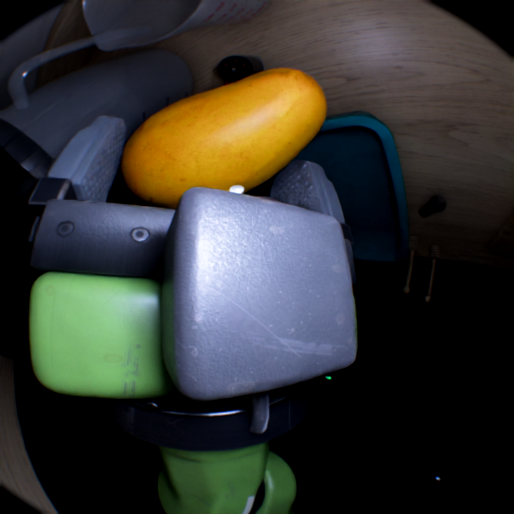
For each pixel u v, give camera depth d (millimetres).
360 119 111
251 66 101
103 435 975
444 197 181
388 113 128
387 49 61
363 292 2131
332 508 522
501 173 99
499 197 123
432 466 114
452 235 225
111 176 81
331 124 127
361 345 2583
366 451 1535
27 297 1974
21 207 607
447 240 240
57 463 389
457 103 74
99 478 462
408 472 505
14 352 1225
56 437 632
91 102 331
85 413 1139
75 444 684
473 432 128
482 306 1009
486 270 1064
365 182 228
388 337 2441
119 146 76
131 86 175
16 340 1436
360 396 2145
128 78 160
